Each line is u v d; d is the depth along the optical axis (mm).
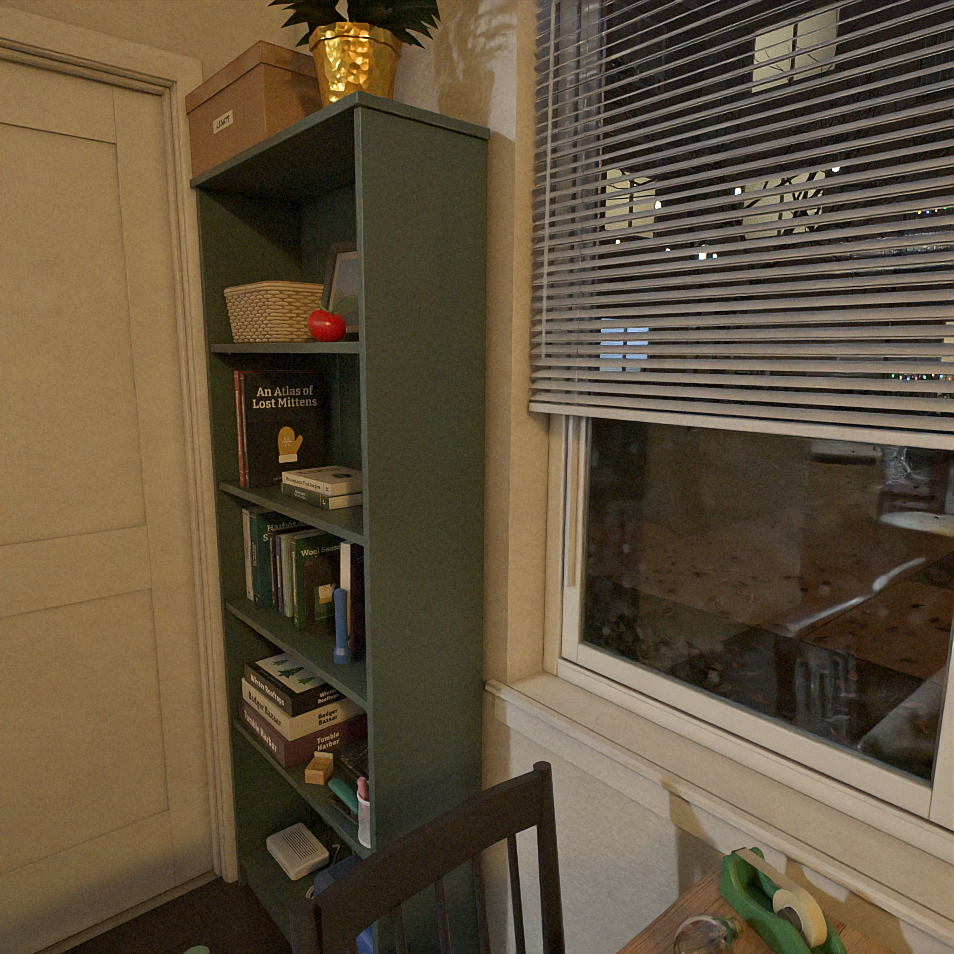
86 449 1600
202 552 1753
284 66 1294
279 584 1650
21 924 1642
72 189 1511
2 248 1445
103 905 1761
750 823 964
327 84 1133
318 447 1707
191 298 1630
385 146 1087
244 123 1348
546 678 1390
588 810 1231
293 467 1670
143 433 1667
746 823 966
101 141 1531
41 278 1497
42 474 1549
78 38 1411
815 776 1011
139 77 1513
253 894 1868
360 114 1052
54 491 1569
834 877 876
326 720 1646
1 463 1496
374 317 1117
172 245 1640
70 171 1504
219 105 1423
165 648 1773
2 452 1495
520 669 1384
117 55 1462
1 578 1518
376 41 1113
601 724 1218
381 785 1262
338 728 1663
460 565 1314
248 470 1598
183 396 1699
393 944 1337
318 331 1325
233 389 1689
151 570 1724
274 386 1611
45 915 1674
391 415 1165
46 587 1578
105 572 1655
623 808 1167
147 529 1704
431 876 842
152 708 1782
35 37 1368
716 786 1045
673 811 1075
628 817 1161
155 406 1676
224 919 1785
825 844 922
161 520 1723
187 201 1593
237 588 1767
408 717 1282
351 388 1639
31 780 1621
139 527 1691
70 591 1611
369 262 1097
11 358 1482
